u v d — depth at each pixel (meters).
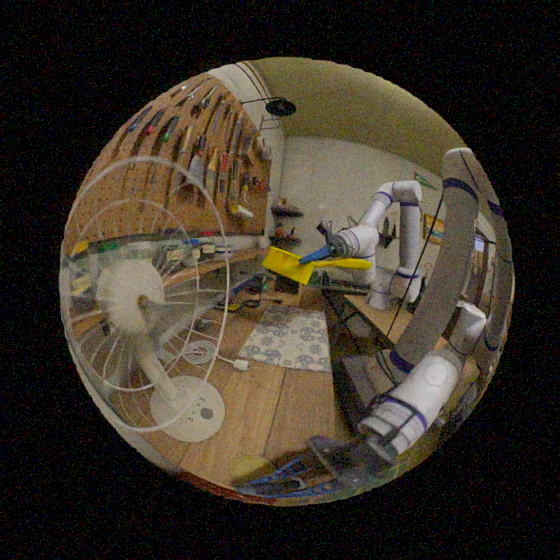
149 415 0.149
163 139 0.171
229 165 0.562
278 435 0.206
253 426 0.221
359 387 0.917
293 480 0.078
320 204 1.585
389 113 0.515
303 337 0.549
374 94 0.328
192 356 0.383
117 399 0.117
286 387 0.336
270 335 0.544
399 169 1.257
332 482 0.050
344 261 0.449
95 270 0.150
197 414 0.195
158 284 0.167
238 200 0.737
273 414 0.257
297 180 1.543
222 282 0.772
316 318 0.695
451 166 0.119
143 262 0.142
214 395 0.260
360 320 1.887
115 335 0.206
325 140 1.326
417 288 0.769
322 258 0.541
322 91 0.507
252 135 0.592
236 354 0.432
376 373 0.285
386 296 0.963
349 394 0.953
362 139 1.155
